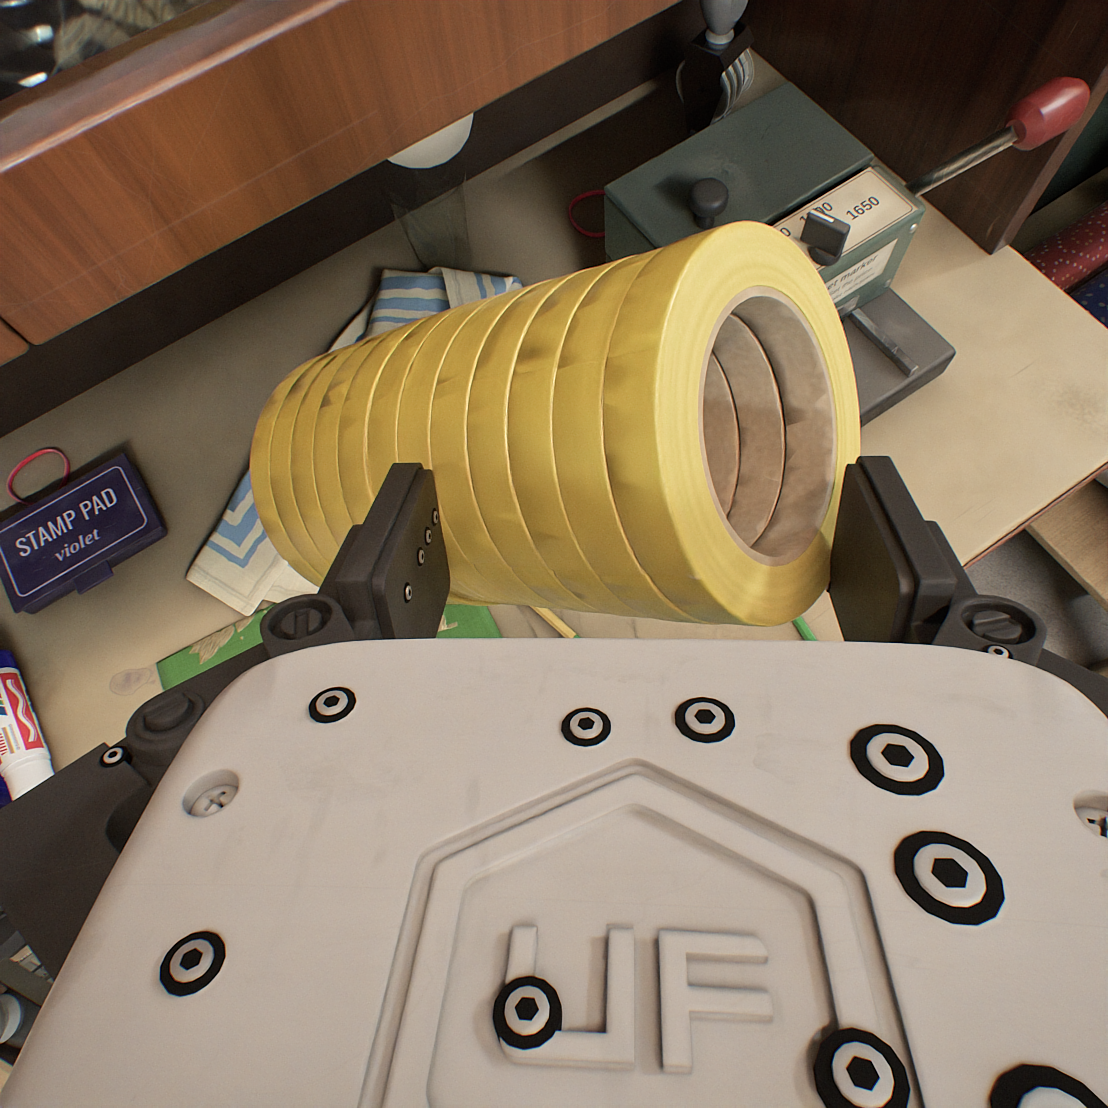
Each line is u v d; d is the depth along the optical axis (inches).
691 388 4.97
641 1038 2.25
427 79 7.26
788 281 5.86
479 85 7.63
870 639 5.26
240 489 20.96
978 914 2.47
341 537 7.48
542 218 24.06
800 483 6.53
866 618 5.34
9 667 19.22
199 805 3.10
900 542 4.89
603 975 2.40
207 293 22.62
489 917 2.58
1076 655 50.18
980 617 4.44
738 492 6.92
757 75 25.64
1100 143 54.73
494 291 22.35
